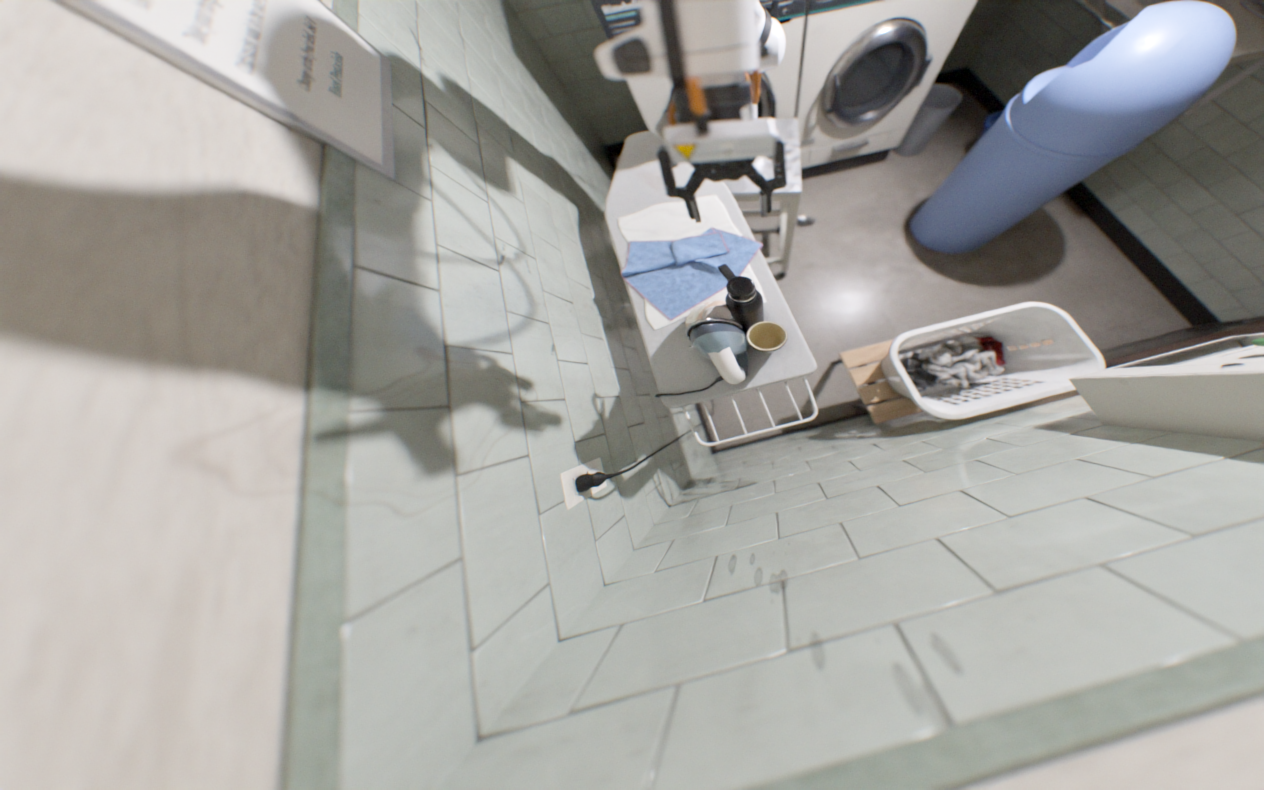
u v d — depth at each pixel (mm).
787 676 244
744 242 802
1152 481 376
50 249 174
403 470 283
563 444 495
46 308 166
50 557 144
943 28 1196
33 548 142
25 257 166
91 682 142
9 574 136
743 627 306
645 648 311
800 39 1108
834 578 345
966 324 924
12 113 179
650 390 962
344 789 189
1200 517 301
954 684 208
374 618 229
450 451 328
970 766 165
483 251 502
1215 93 1213
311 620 201
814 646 265
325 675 198
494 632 300
